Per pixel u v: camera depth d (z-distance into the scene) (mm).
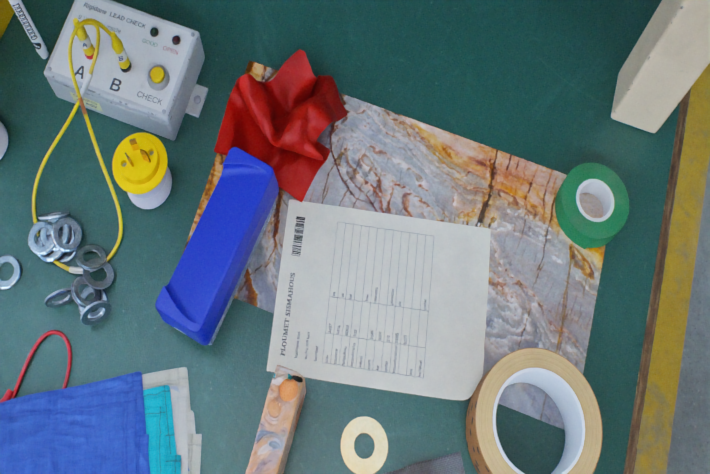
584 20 816
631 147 772
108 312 716
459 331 715
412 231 745
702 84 1643
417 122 780
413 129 777
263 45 808
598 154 770
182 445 682
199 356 711
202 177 764
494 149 771
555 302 724
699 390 1452
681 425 1433
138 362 709
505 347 711
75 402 690
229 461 683
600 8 820
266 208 707
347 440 688
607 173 738
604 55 804
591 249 739
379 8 821
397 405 697
